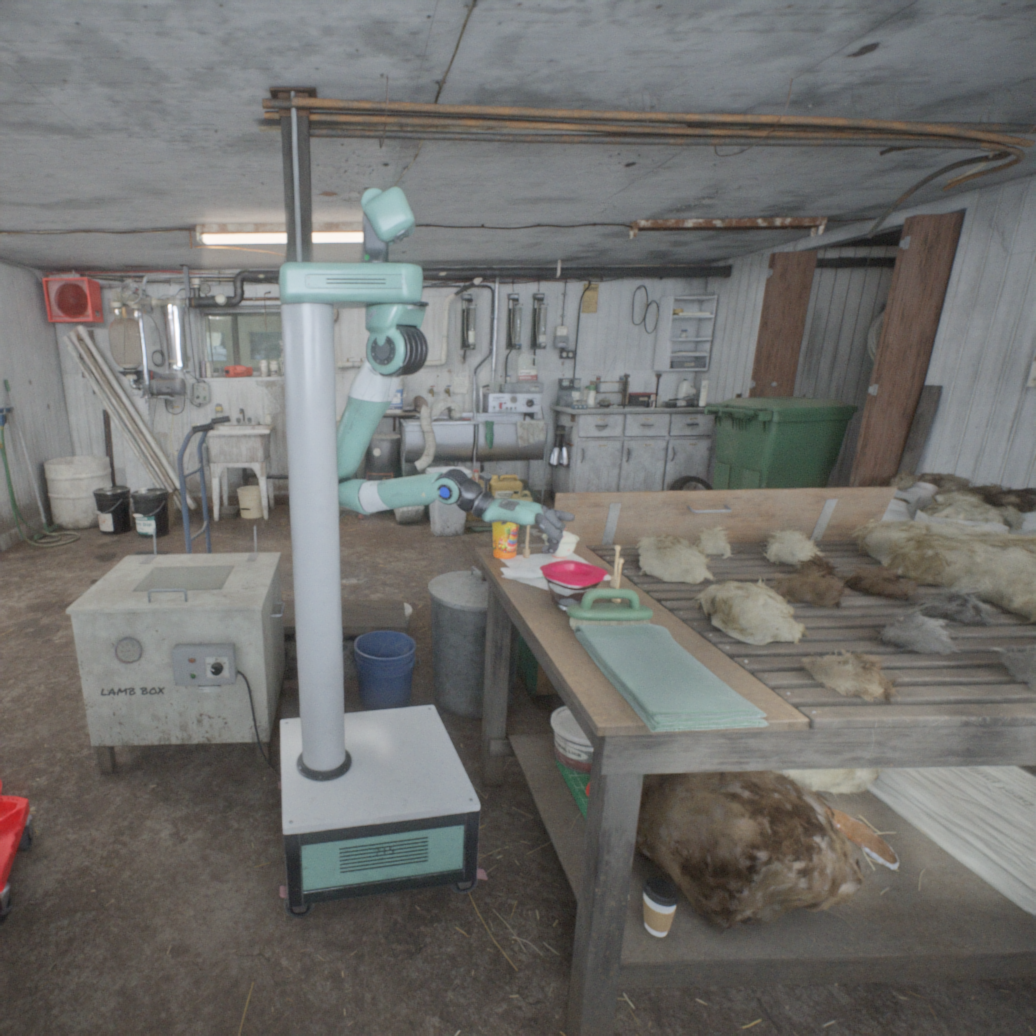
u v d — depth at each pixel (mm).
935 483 3187
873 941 1240
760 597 1233
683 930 1263
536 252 4821
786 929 1265
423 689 2584
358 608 2957
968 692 1027
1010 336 3064
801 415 3964
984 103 2115
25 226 3658
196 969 1398
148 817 1870
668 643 1167
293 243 2017
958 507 2728
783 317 4456
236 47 1640
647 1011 1298
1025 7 1509
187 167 2620
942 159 2712
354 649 2626
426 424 5176
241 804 1920
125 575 2190
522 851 1720
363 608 2956
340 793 1536
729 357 5276
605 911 1081
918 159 2706
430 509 4931
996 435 3139
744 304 5055
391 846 1487
